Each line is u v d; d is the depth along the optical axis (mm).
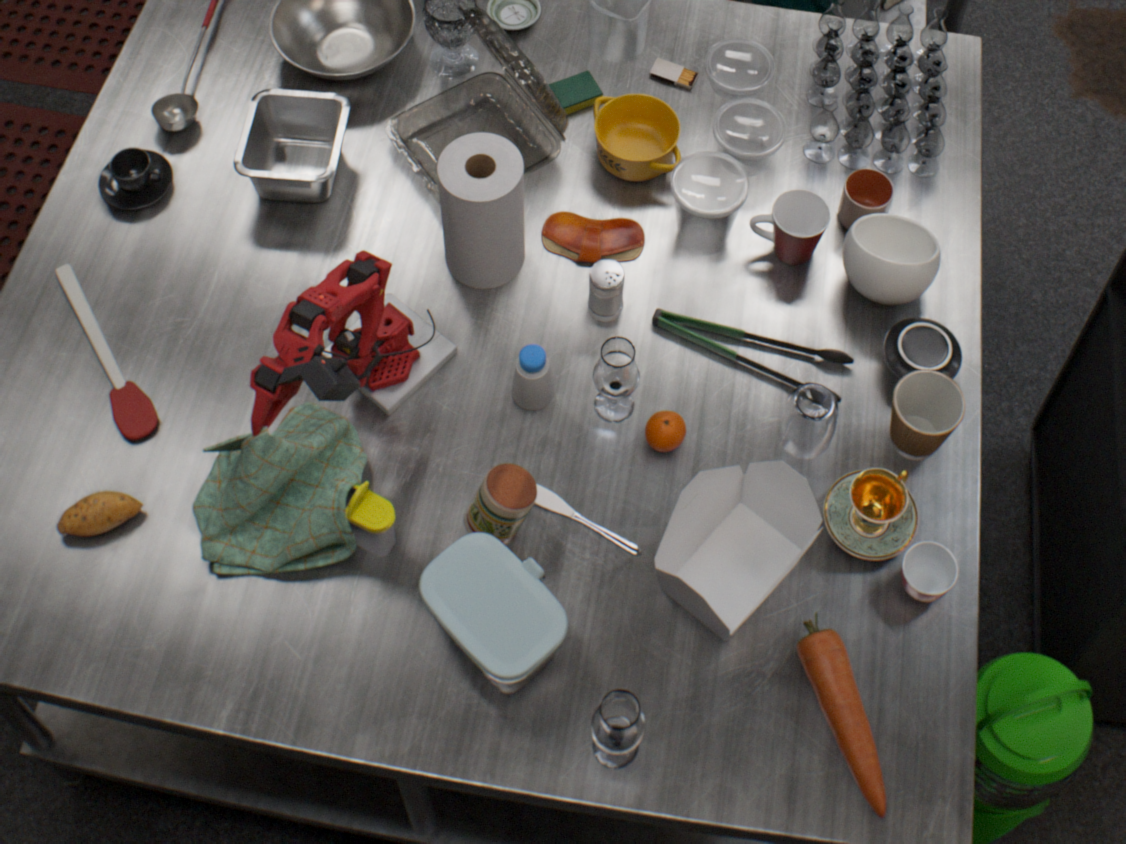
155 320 2184
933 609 1947
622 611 1926
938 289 2302
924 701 1860
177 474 2018
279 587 1918
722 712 1840
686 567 1972
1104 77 3778
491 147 2159
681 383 2167
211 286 2231
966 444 2120
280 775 2304
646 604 1934
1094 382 2625
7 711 2139
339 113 2383
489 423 2105
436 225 2334
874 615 1938
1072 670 2428
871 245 2314
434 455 2065
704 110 2525
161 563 1928
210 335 2173
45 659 1824
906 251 2309
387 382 2106
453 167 2130
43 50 3628
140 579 1910
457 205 2112
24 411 2065
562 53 2596
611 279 2170
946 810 1764
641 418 2124
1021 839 2505
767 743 1815
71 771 2405
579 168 2427
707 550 1991
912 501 2029
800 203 2315
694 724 1827
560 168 2425
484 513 1925
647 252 2322
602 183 2409
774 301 2273
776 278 2302
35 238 2268
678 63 2595
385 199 2362
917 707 1854
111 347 2148
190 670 1832
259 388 1826
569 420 2116
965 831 1747
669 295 2270
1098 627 2348
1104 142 3631
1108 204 3500
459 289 2256
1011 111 3684
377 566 1948
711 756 1800
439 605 1813
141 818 2445
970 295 2298
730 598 1945
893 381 2187
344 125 2334
